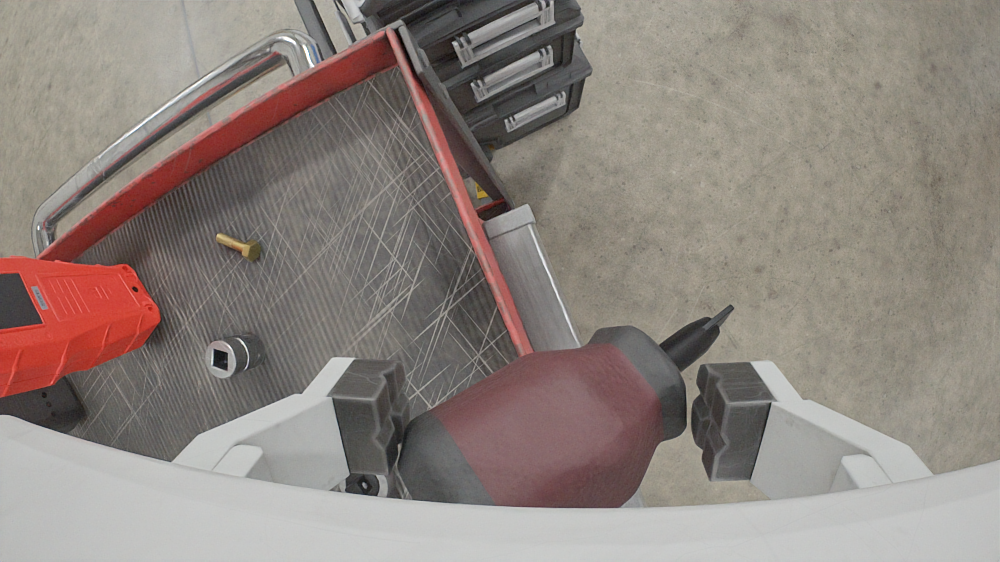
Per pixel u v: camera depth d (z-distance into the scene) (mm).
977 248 1003
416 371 264
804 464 68
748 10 1046
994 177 987
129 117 1209
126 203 258
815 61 1035
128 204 261
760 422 76
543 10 495
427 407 264
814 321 1060
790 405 72
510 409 83
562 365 88
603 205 1098
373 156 262
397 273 263
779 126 1052
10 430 51
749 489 1087
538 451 79
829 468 64
